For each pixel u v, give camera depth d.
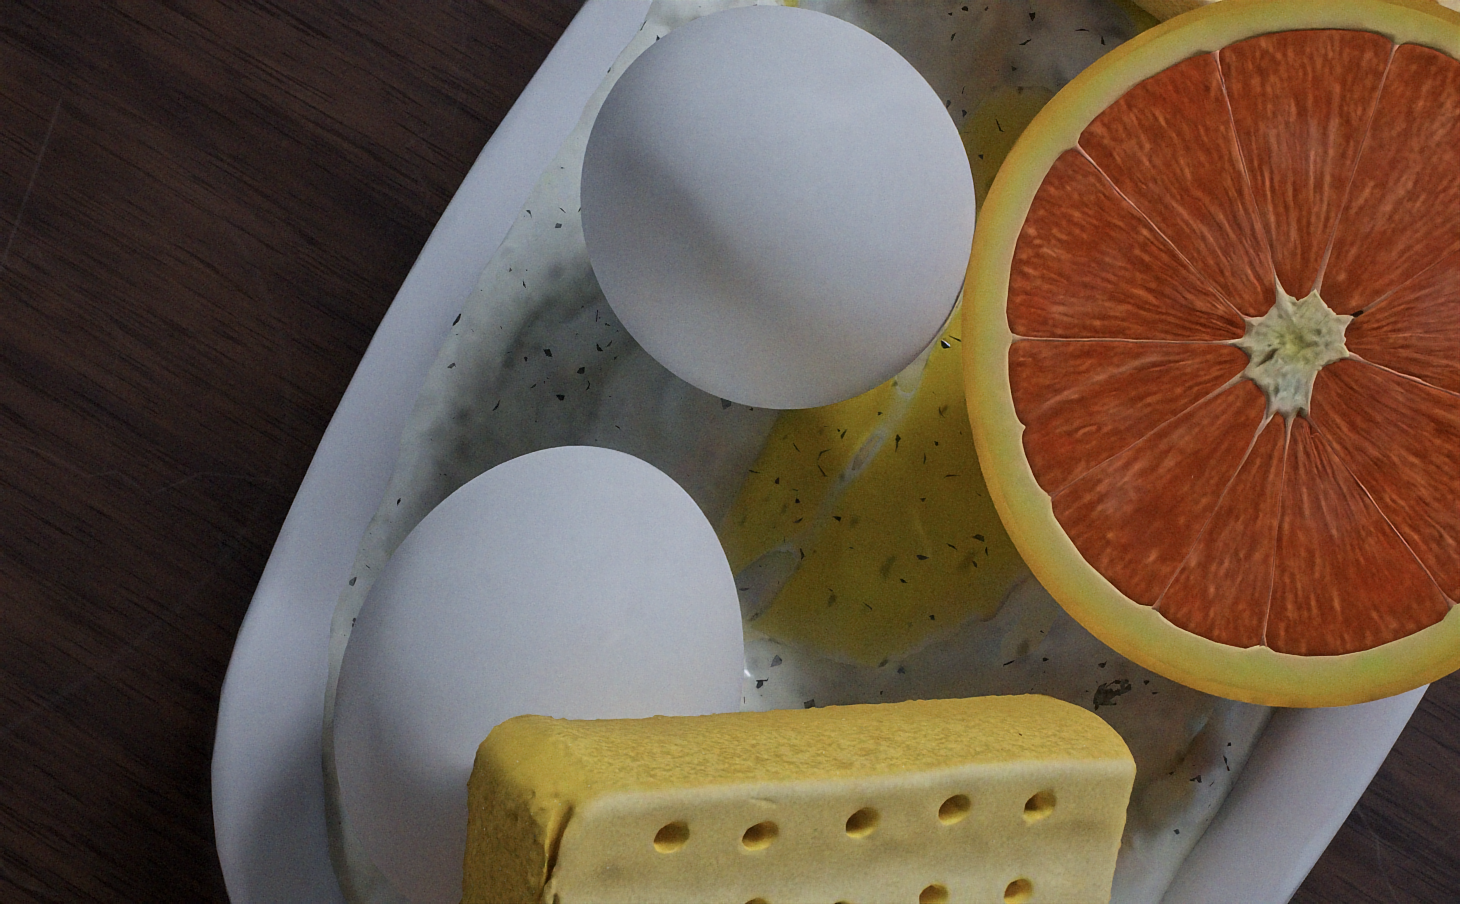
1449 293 0.365
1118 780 0.369
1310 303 0.370
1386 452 0.367
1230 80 0.373
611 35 0.415
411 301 0.407
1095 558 0.378
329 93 0.450
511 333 0.406
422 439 0.402
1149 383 0.376
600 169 0.368
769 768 0.348
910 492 0.413
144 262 0.445
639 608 0.360
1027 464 0.380
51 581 0.435
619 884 0.341
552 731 0.343
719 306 0.364
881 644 0.409
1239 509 0.372
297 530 0.401
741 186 0.357
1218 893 0.394
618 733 0.349
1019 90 0.425
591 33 0.415
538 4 0.453
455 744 0.356
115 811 0.429
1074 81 0.378
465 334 0.405
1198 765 0.392
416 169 0.448
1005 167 0.381
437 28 0.452
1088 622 0.378
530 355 0.406
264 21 0.452
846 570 0.411
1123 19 0.425
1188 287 0.374
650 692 0.359
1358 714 0.399
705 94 0.359
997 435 0.381
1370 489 0.368
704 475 0.408
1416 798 0.433
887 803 0.354
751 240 0.359
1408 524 0.366
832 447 0.414
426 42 0.452
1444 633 0.365
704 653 0.365
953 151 0.375
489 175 0.411
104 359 0.442
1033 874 0.369
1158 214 0.375
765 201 0.358
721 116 0.358
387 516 0.401
